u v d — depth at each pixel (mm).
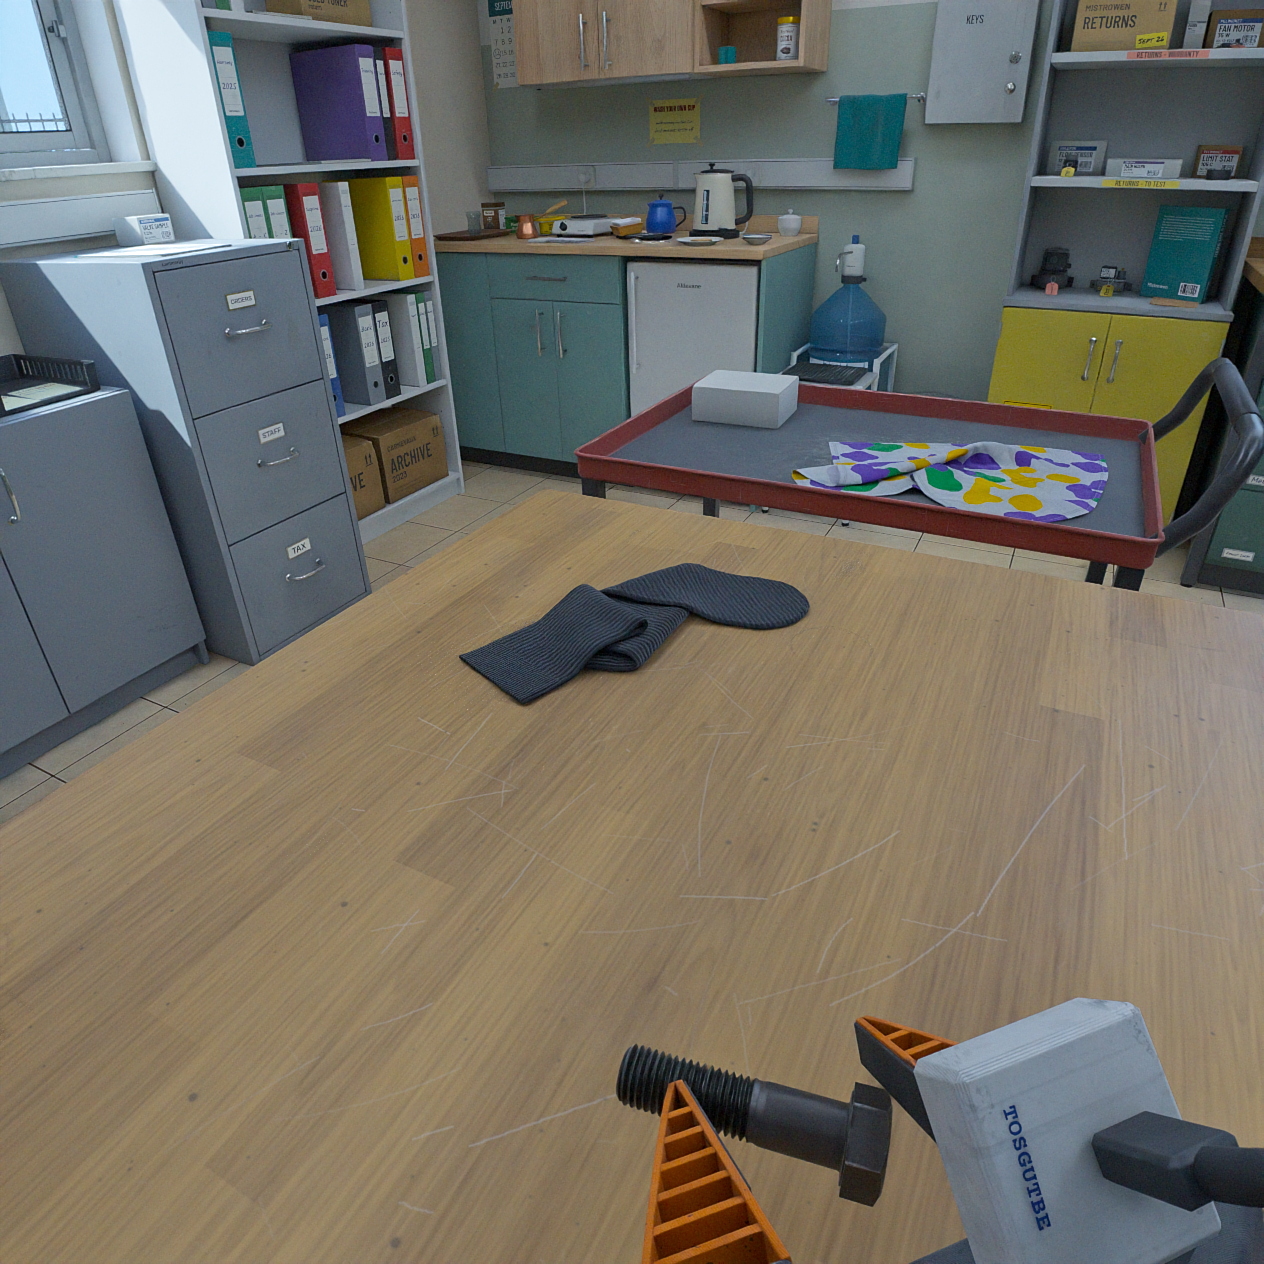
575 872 478
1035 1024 136
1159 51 2131
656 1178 218
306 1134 349
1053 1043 127
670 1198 210
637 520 924
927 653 669
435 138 3204
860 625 711
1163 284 2489
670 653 681
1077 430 1212
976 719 591
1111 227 2593
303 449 2212
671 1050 380
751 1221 200
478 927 445
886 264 2986
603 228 3111
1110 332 2435
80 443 1800
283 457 2159
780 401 1248
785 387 1265
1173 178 2341
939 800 520
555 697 631
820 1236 310
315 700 636
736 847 491
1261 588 2409
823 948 427
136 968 425
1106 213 2583
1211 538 2380
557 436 3292
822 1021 390
